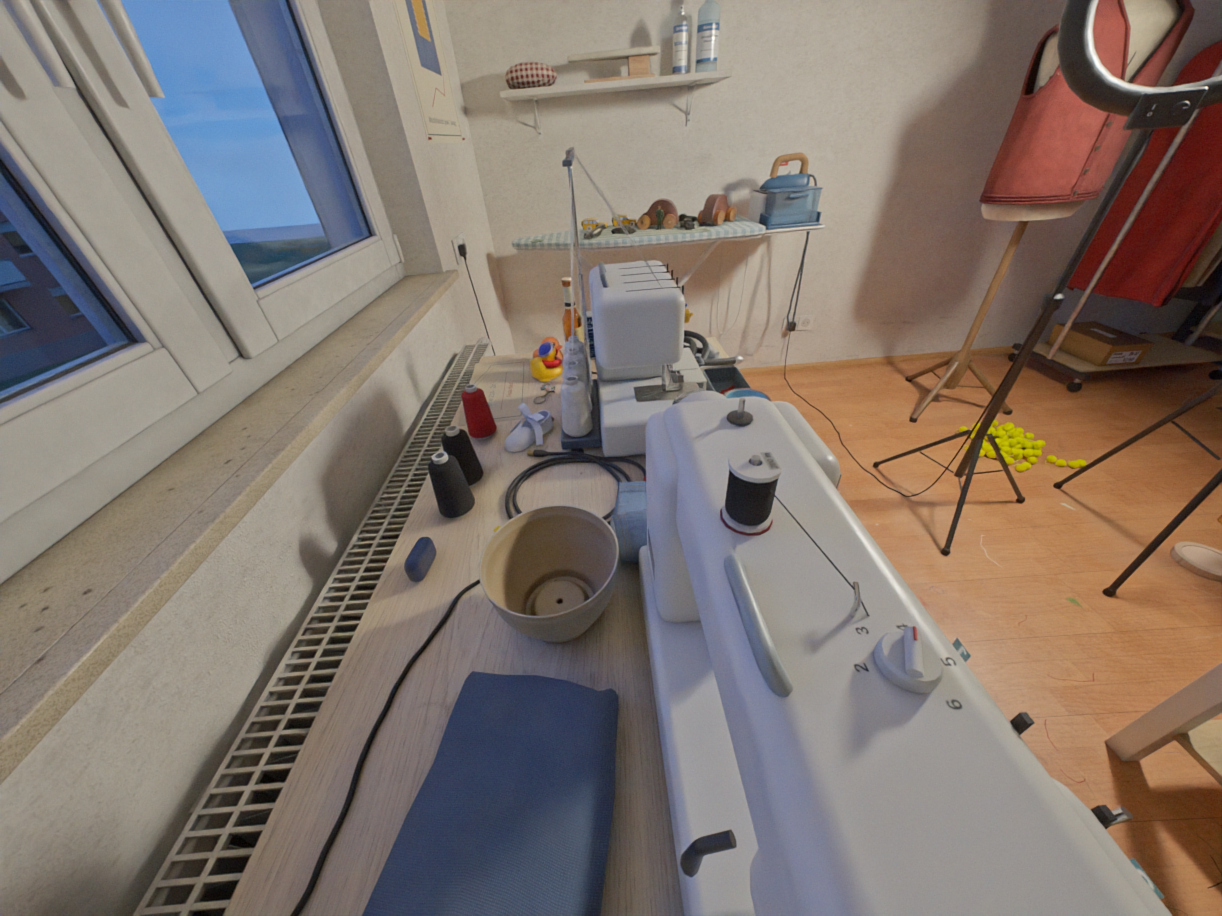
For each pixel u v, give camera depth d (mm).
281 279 816
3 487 417
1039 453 1799
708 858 293
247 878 366
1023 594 1317
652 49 1636
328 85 1019
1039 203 1561
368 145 1194
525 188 2008
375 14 1064
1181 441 1832
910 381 2391
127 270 542
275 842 384
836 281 2312
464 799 357
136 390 540
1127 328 2539
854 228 2164
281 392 737
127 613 387
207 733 491
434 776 378
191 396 610
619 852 361
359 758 426
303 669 582
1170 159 1776
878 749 166
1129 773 959
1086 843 144
